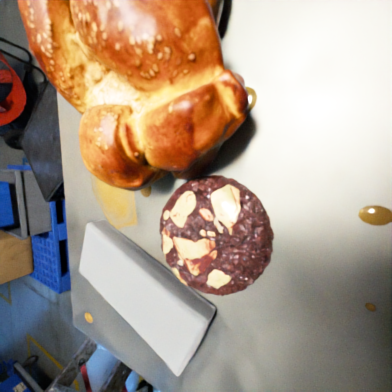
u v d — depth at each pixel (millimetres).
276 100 121
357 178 107
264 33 120
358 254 111
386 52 96
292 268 129
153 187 179
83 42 103
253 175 134
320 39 107
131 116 116
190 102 90
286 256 130
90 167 130
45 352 2420
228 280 132
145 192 183
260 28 120
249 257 123
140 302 175
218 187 130
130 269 176
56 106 898
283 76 117
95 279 206
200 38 89
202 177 150
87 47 102
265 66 121
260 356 148
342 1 101
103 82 128
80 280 264
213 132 97
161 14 83
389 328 109
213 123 96
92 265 205
